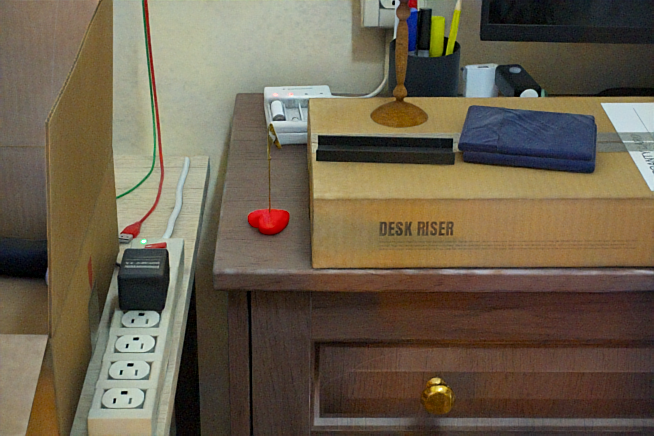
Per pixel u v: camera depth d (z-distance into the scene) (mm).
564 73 1659
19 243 1302
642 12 1477
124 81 1656
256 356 1291
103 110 1238
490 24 1489
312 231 1217
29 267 1302
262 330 1278
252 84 1660
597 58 1650
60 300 1039
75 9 1275
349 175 1245
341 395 1316
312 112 1385
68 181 1037
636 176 1250
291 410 1319
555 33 1491
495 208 1211
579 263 1239
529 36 1493
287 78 1657
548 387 1312
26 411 941
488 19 1488
